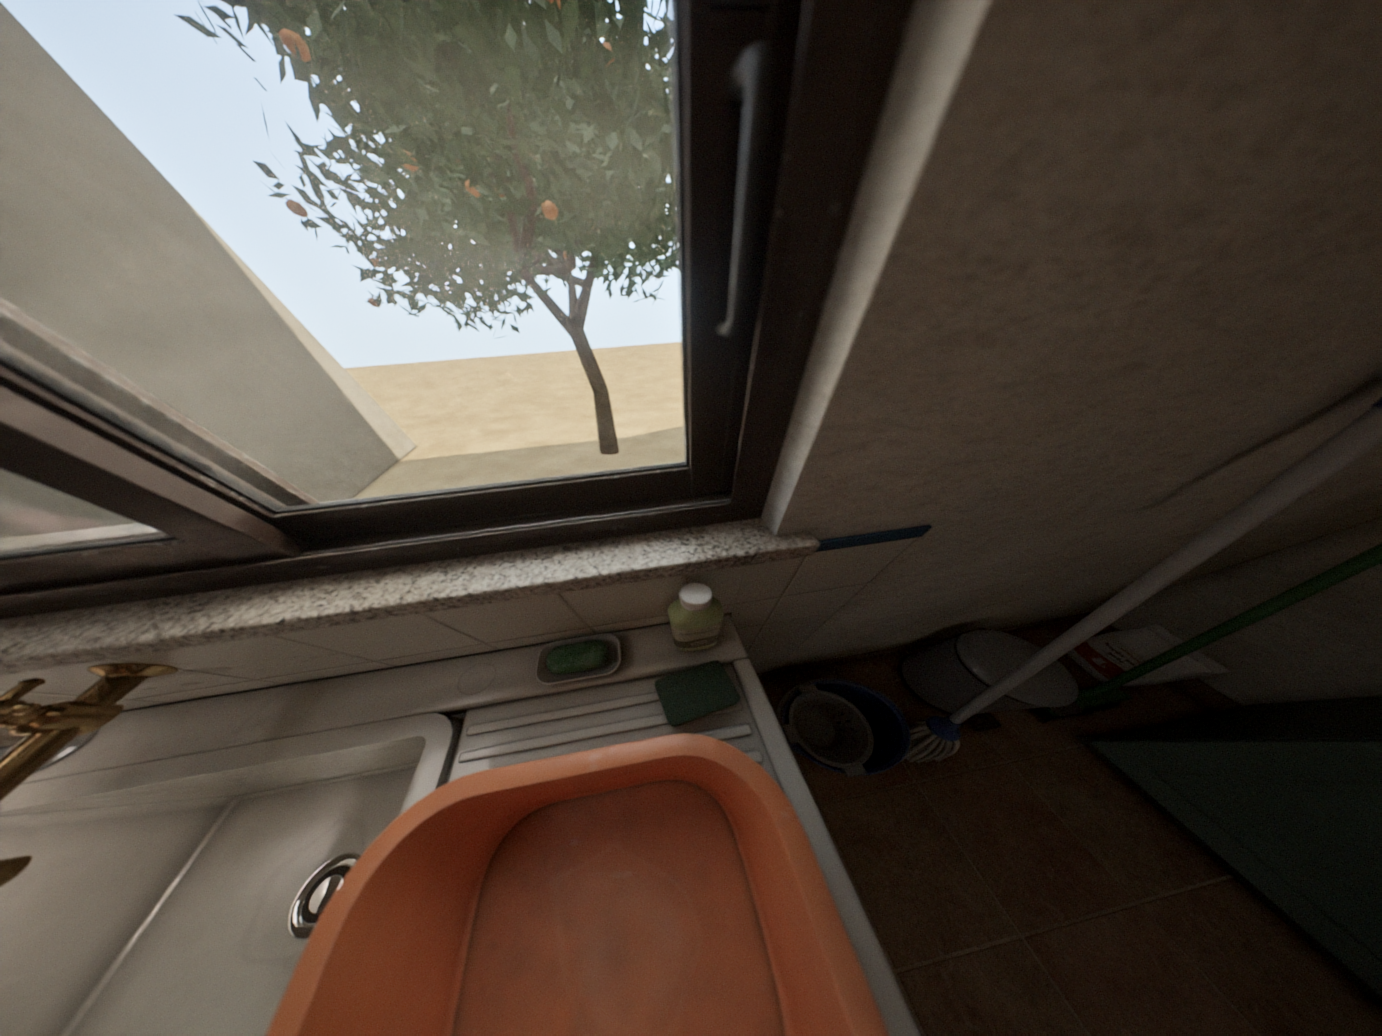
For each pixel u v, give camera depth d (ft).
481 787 0.783
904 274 0.463
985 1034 1.858
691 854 0.906
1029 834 2.515
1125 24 0.312
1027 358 0.621
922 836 2.538
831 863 0.876
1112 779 2.761
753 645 2.294
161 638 0.830
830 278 0.541
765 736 1.139
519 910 0.839
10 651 0.818
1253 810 2.020
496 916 0.832
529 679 1.360
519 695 1.308
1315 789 1.798
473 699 1.302
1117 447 0.936
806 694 2.787
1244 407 0.874
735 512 1.073
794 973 0.672
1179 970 1.993
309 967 0.578
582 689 1.350
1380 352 0.777
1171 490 1.257
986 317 0.538
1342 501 1.761
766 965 0.749
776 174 0.495
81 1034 1.167
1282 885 1.966
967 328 0.549
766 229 0.547
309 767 1.369
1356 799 1.691
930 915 2.219
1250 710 2.701
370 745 1.199
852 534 1.122
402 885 0.721
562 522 1.048
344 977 0.595
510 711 1.287
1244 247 0.511
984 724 3.052
